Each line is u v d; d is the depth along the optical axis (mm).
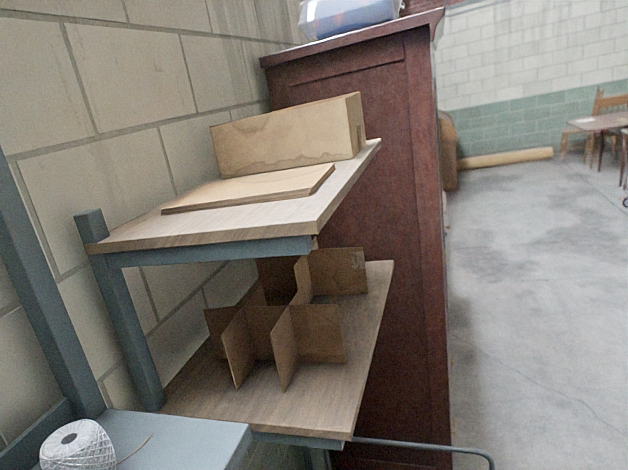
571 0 6495
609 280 3372
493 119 7524
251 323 914
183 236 651
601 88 6798
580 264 3705
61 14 753
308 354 892
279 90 1522
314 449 1971
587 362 2596
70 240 756
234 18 1389
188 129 1114
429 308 1654
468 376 2723
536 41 6858
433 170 1446
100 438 550
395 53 1344
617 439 2068
